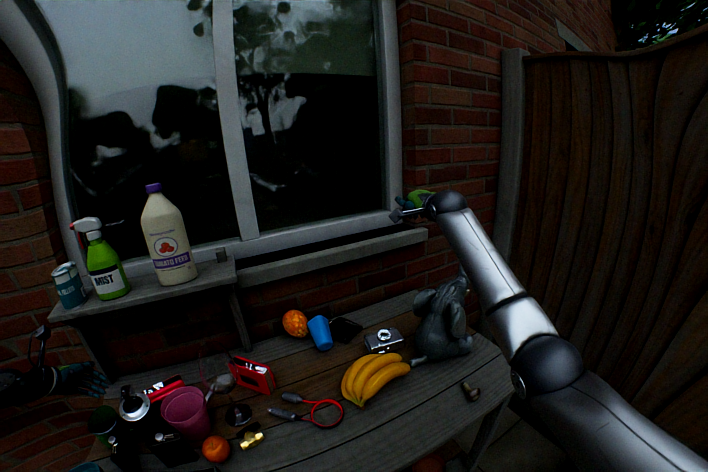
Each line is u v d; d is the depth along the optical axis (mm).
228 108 697
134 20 539
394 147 973
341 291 955
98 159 1341
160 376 679
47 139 451
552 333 299
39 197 434
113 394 570
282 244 889
